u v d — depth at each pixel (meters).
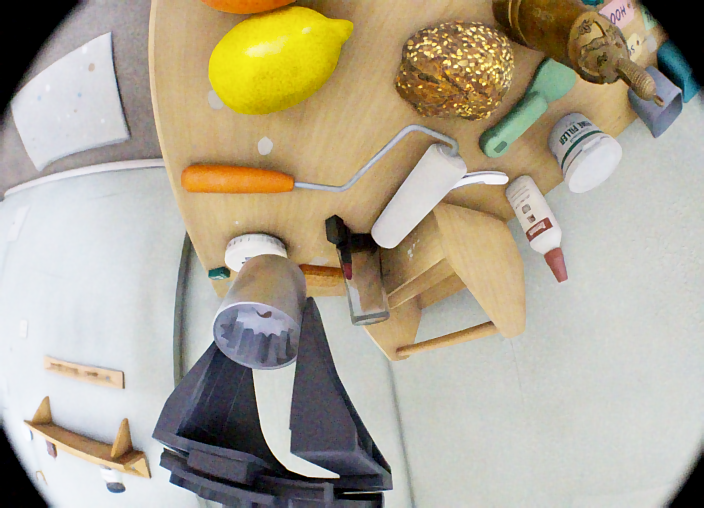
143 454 0.371
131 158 0.725
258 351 0.112
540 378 0.389
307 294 0.684
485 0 0.079
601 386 0.250
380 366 0.972
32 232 0.319
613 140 0.134
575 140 0.175
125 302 0.562
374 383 0.929
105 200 0.622
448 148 0.236
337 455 0.054
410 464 0.783
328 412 0.065
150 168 0.782
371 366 0.957
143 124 0.609
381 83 0.166
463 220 0.357
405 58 0.134
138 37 0.256
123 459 0.275
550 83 0.140
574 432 0.273
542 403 0.369
